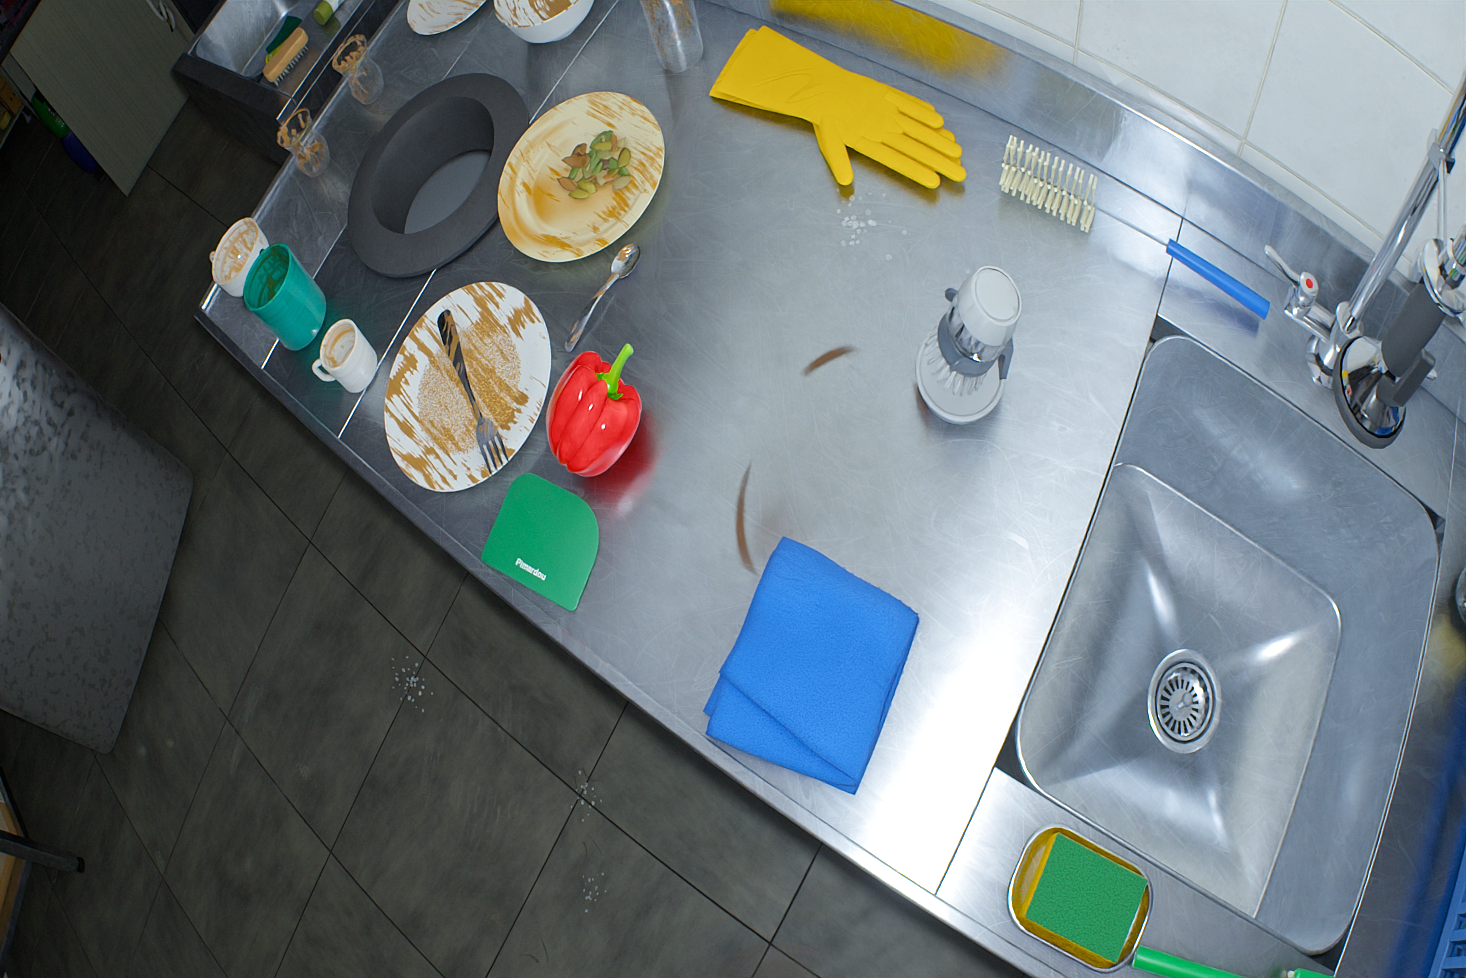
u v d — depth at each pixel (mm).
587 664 813
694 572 829
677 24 1070
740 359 891
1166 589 981
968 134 929
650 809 1636
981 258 875
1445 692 615
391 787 1748
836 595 755
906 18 896
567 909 1600
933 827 711
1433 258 434
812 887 1531
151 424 2267
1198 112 746
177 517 2031
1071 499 777
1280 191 722
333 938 1657
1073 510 773
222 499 2099
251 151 2563
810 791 743
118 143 2590
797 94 970
